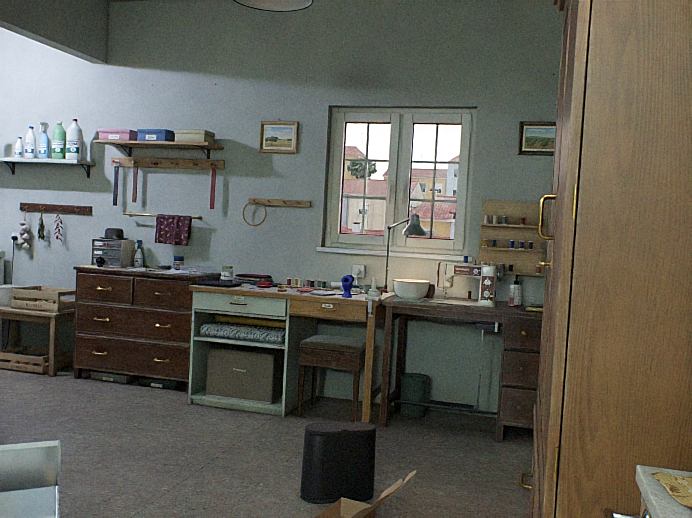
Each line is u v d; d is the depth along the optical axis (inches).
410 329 179.52
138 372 184.65
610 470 46.30
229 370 168.92
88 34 192.35
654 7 44.69
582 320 46.48
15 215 211.50
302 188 186.28
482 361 174.79
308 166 185.63
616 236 45.74
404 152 180.60
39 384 182.49
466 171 176.44
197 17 193.04
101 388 181.87
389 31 178.57
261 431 152.28
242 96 190.14
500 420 153.23
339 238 186.09
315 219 185.56
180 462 130.34
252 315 165.51
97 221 203.77
